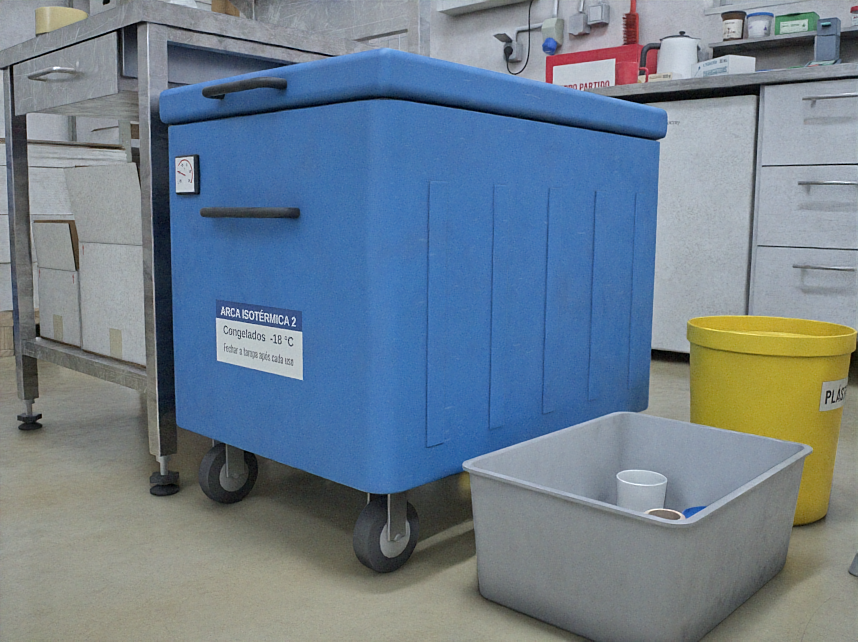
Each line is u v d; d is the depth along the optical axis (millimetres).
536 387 1199
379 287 967
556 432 1151
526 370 1176
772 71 2331
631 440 1267
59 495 1357
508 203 1104
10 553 1118
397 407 991
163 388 1350
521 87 1100
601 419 1228
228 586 1037
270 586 1039
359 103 953
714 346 1256
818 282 2310
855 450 1678
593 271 1279
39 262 1715
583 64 3262
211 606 982
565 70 3321
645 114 1349
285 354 1090
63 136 3528
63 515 1267
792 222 2345
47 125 3472
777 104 2342
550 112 1155
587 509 883
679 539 820
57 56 1471
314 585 1045
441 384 1040
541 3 3568
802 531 1237
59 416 1885
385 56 920
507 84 1078
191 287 1236
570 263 1233
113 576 1057
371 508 1068
